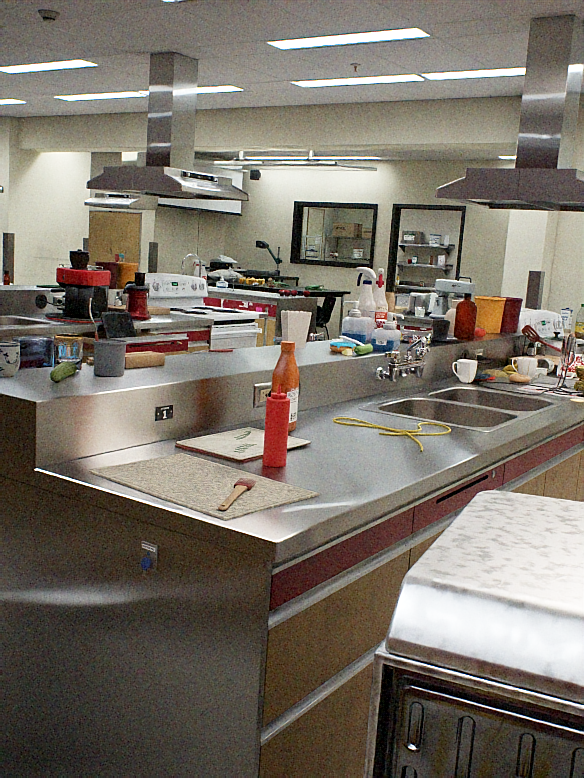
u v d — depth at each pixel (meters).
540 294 6.545
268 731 1.599
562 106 4.535
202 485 1.752
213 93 7.544
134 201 9.775
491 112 6.850
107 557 1.709
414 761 1.162
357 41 5.372
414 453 2.188
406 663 1.141
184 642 1.611
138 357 2.337
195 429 2.239
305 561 1.595
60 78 7.333
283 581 1.539
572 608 1.120
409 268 15.604
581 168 6.500
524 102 4.646
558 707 1.063
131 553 1.669
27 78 7.435
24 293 5.144
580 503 1.622
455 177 11.320
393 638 1.146
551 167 4.598
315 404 2.729
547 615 1.114
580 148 6.490
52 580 1.813
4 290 5.021
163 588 1.629
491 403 3.341
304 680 1.660
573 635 1.090
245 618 1.520
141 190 6.070
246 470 1.909
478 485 2.321
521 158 4.685
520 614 1.124
